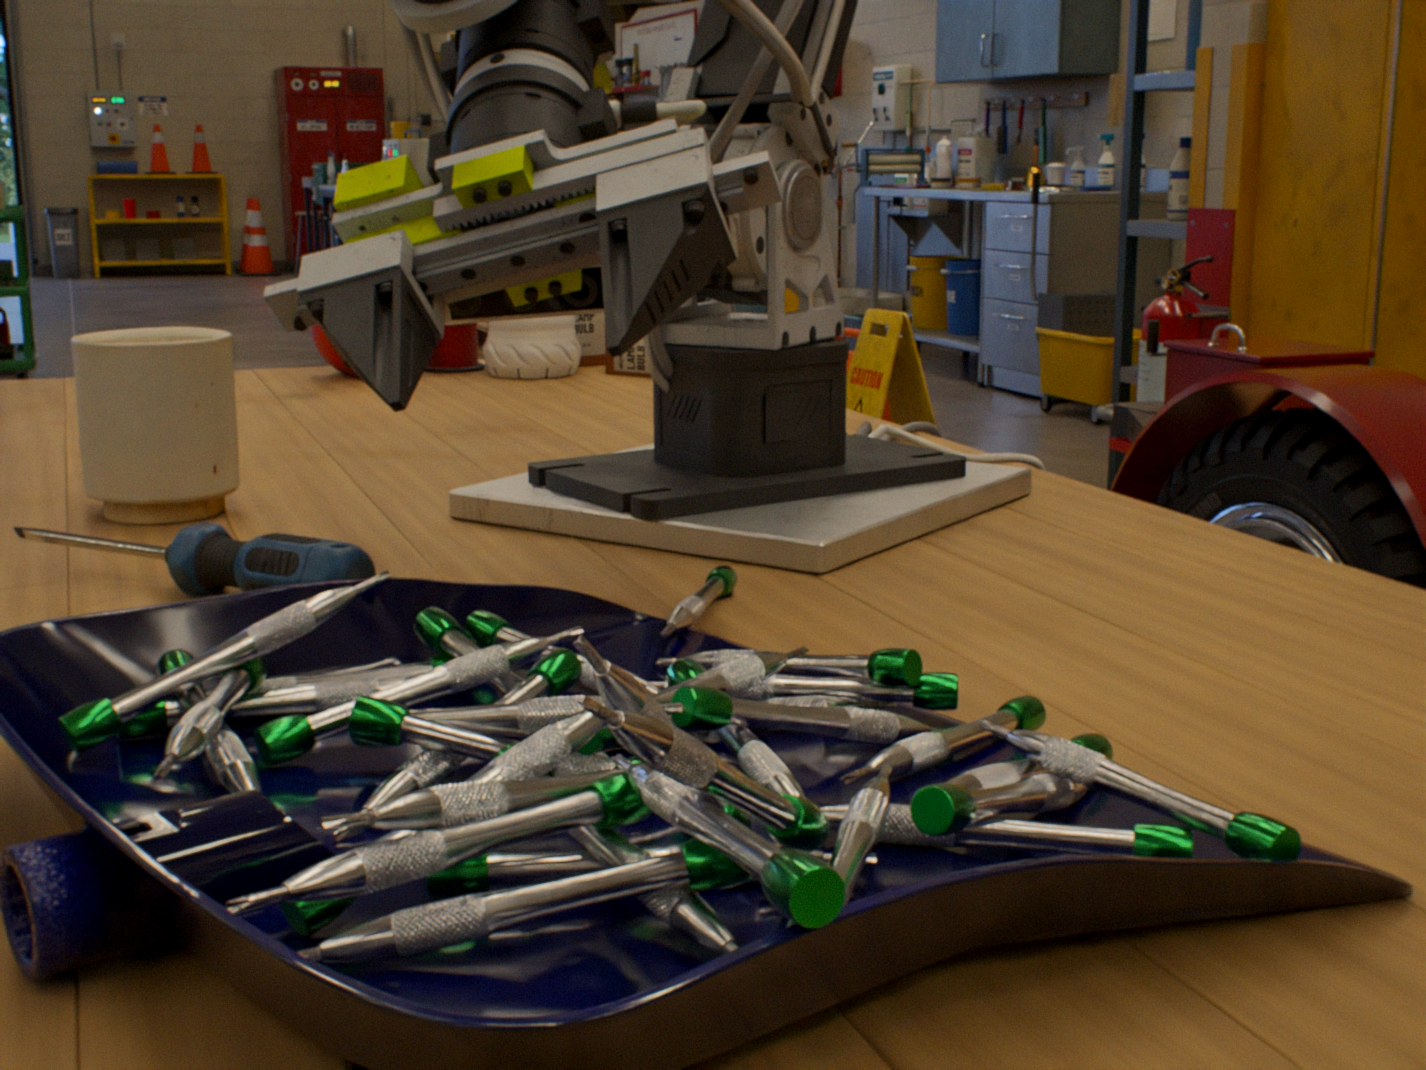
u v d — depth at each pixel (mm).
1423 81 3819
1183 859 385
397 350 613
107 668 544
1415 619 703
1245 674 629
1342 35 3940
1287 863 400
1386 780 522
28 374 8298
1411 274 3916
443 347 1521
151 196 15967
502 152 637
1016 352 7585
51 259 15773
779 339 864
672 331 894
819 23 847
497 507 883
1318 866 406
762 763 477
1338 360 3231
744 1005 329
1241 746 552
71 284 14766
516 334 1470
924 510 856
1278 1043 367
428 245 651
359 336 622
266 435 1182
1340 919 427
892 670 549
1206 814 430
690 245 609
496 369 1485
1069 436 6558
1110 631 687
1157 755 544
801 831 406
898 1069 357
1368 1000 386
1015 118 8633
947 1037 370
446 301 675
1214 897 403
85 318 11579
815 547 777
